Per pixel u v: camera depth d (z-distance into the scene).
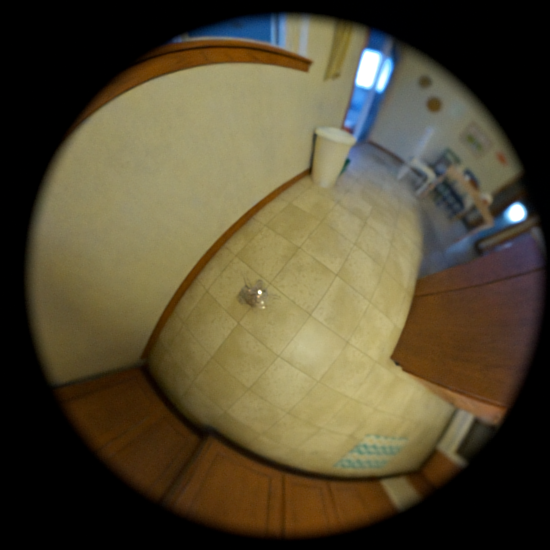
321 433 0.426
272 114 0.311
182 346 0.575
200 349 0.580
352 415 0.461
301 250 0.757
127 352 0.336
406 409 0.413
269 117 0.319
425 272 0.743
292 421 0.465
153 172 0.189
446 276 0.432
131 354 0.368
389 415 0.422
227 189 0.508
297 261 0.737
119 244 0.203
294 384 0.545
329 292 0.690
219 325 0.627
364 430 0.404
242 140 0.350
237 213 0.694
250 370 0.564
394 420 0.396
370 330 0.627
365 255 0.761
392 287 0.702
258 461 0.300
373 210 0.893
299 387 0.539
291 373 0.565
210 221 0.559
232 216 0.676
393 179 1.146
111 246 0.176
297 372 0.566
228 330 0.622
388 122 0.968
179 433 0.247
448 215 1.124
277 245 0.764
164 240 0.383
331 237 0.790
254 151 0.443
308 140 0.623
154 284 0.431
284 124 0.400
